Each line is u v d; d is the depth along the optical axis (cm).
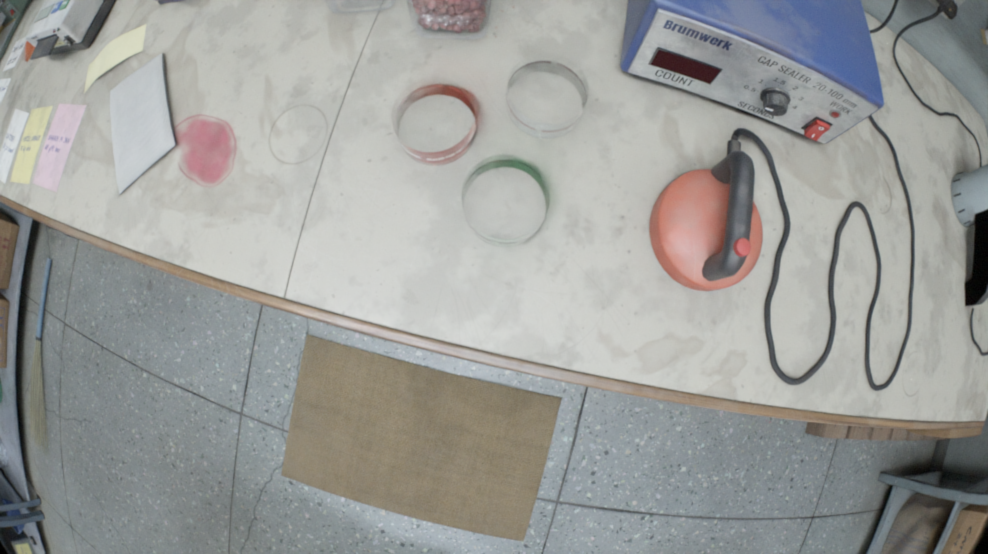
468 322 43.1
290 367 124.6
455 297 43.4
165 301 126.9
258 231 44.2
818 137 41.6
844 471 119.0
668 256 40.9
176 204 44.6
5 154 46.4
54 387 121.6
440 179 44.9
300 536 117.6
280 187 44.8
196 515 117.4
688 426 122.5
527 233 44.2
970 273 43.7
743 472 120.2
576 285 43.5
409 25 47.3
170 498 117.9
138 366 124.1
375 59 46.7
